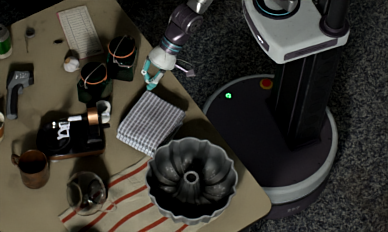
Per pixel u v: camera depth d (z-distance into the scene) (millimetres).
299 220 3497
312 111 3242
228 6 4128
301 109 3211
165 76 2990
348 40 4032
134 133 2771
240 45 3997
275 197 3325
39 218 2669
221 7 4123
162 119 2809
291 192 3317
